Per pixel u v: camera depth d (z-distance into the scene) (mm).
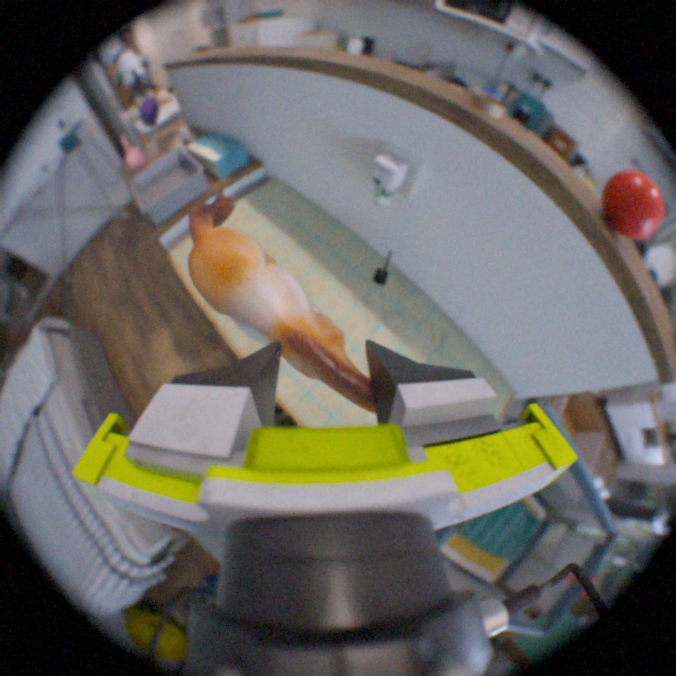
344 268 529
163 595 672
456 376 85
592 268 181
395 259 525
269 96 334
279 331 133
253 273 120
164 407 61
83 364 803
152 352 1159
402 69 209
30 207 573
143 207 421
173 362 1159
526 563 721
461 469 58
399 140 274
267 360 100
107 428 57
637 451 869
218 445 53
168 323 1216
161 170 519
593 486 412
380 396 101
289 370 449
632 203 93
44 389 524
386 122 259
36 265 902
